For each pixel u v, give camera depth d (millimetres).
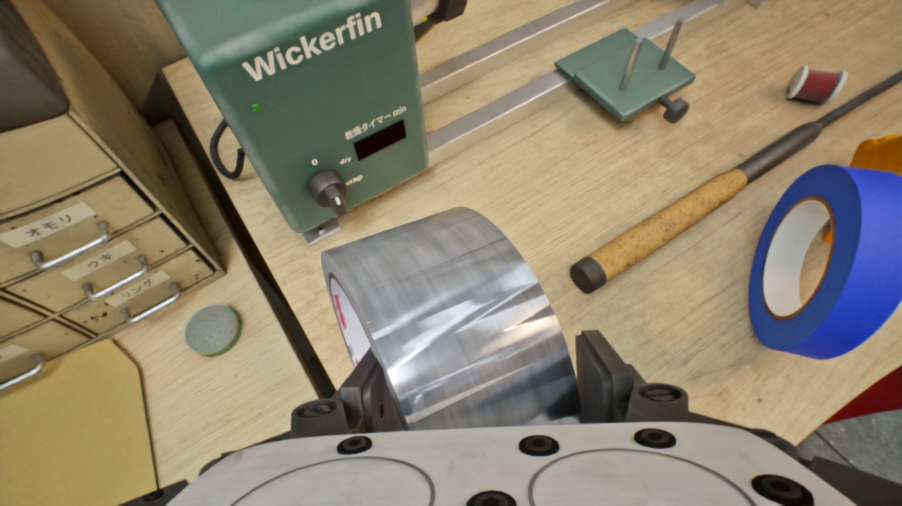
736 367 344
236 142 461
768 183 419
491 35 522
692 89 475
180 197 454
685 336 356
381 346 135
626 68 413
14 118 271
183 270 427
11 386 394
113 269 382
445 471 71
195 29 251
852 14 515
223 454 106
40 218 319
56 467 380
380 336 136
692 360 348
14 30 286
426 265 151
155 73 524
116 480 374
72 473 377
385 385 141
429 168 437
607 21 527
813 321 277
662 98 428
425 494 65
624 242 365
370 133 340
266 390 409
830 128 446
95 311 404
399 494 65
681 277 379
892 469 1039
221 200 707
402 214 416
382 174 380
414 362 135
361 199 389
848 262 258
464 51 511
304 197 351
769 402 332
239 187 436
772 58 493
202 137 466
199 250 420
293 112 292
